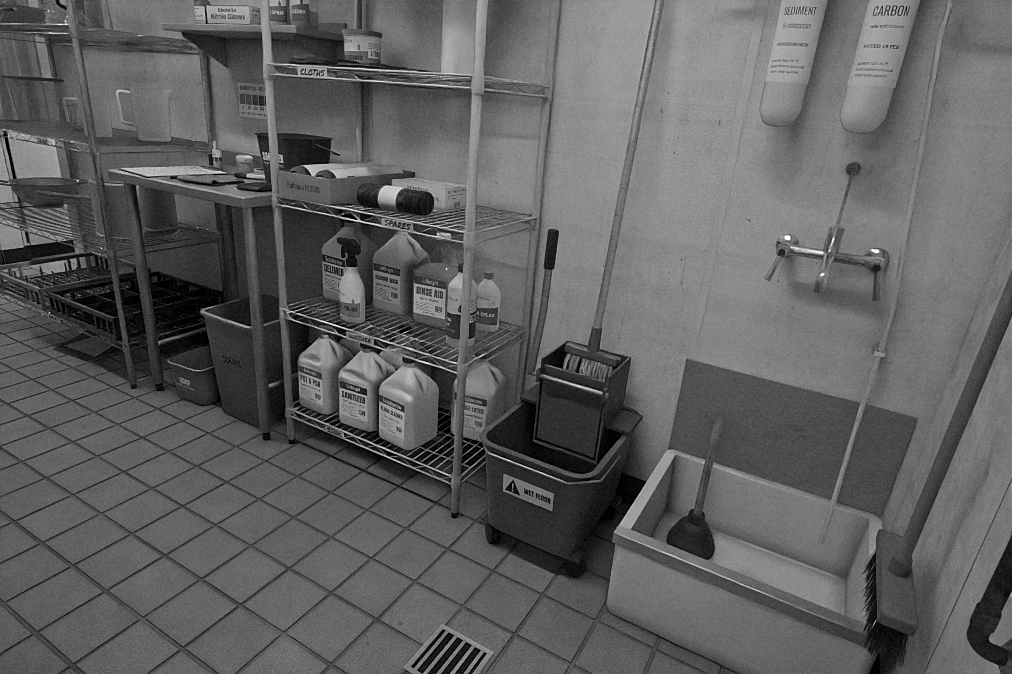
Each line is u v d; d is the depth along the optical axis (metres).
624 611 1.519
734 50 1.477
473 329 1.770
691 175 1.609
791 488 1.699
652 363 1.817
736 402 1.716
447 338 1.780
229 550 1.655
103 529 1.694
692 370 1.755
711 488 1.796
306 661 1.352
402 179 1.898
